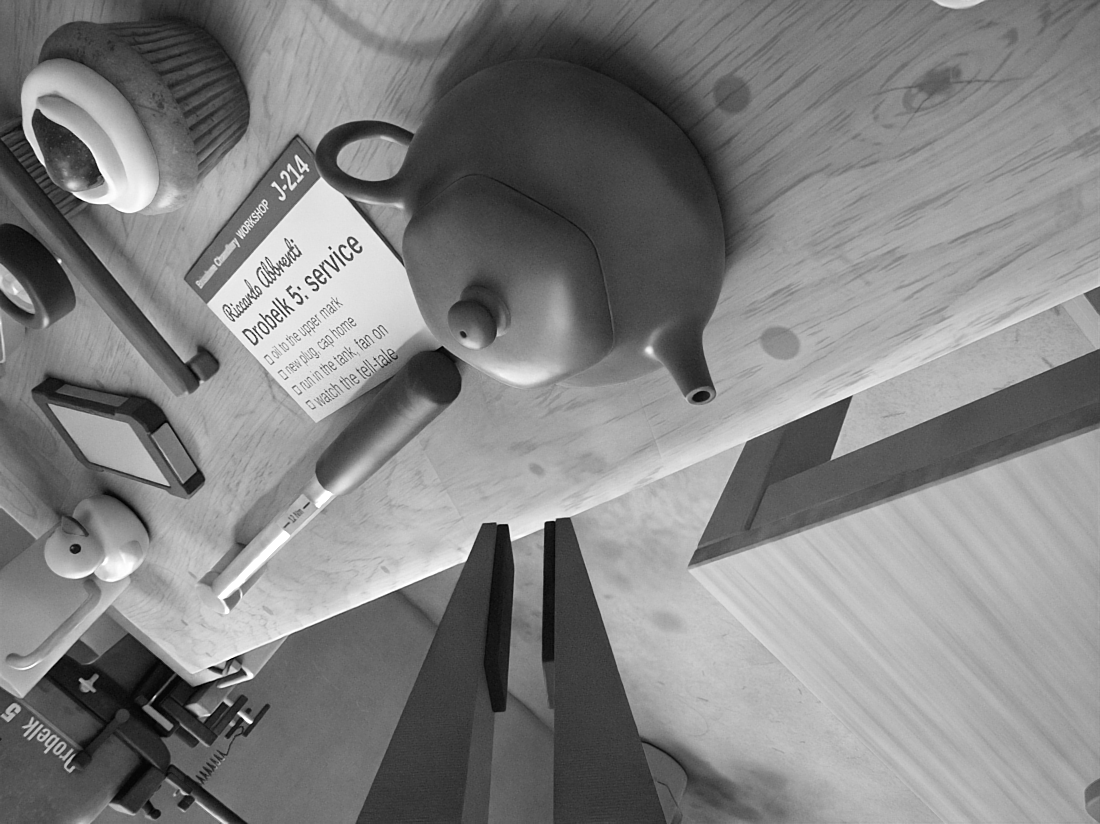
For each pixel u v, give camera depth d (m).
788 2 0.210
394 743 0.097
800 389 0.289
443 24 0.262
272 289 0.394
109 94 0.273
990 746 0.427
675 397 0.319
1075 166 0.202
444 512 0.455
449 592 2.555
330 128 0.313
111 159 0.281
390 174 0.314
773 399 0.297
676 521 1.818
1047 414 0.315
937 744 0.448
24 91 0.283
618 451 0.355
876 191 0.231
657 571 1.971
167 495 0.645
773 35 0.217
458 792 0.090
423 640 2.717
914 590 0.380
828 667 0.449
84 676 1.537
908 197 0.228
